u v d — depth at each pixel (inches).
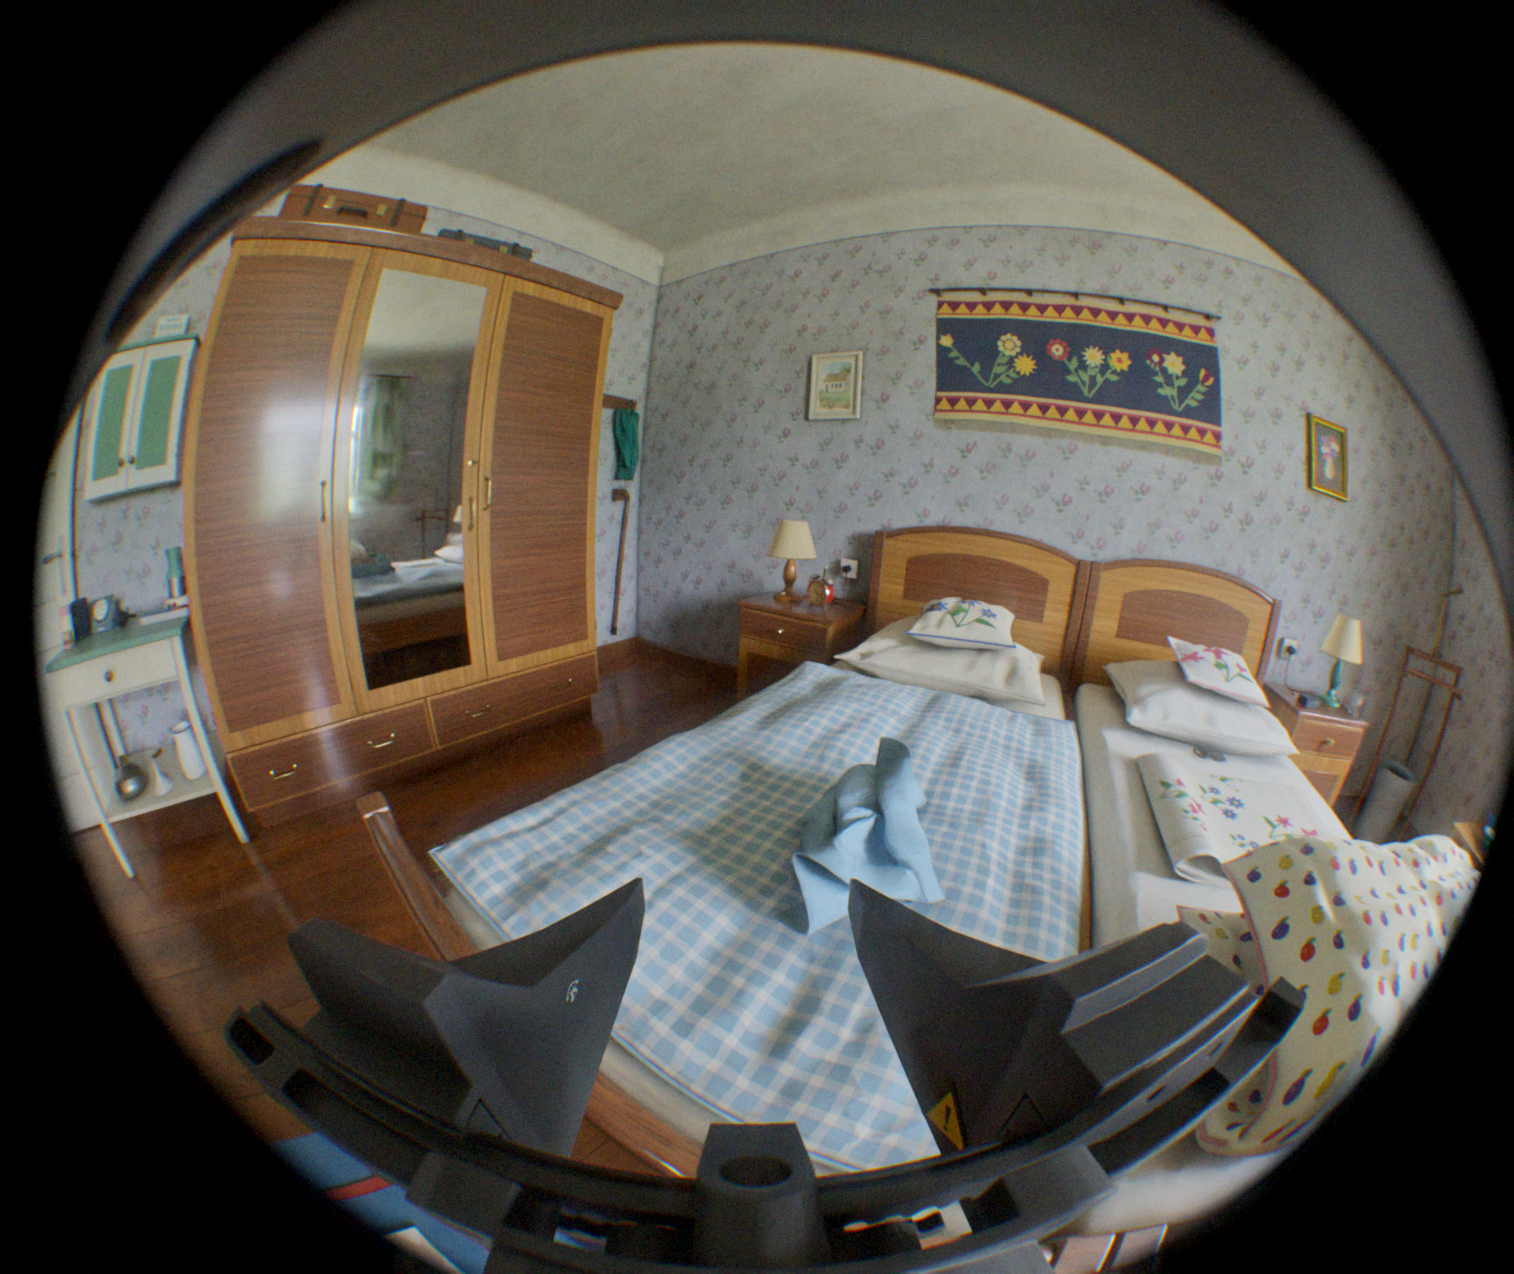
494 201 54.46
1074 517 63.28
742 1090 10.02
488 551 58.37
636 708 86.69
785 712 40.02
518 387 56.25
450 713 55.47
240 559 25.97
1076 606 62.53
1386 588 28.60
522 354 55.08
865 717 38.26
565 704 75.14
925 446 74.21
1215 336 42.93
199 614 21.01
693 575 105.06
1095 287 52.67
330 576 37.77
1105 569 59.52
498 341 51.09
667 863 21.35
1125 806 29.91
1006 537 67.15
